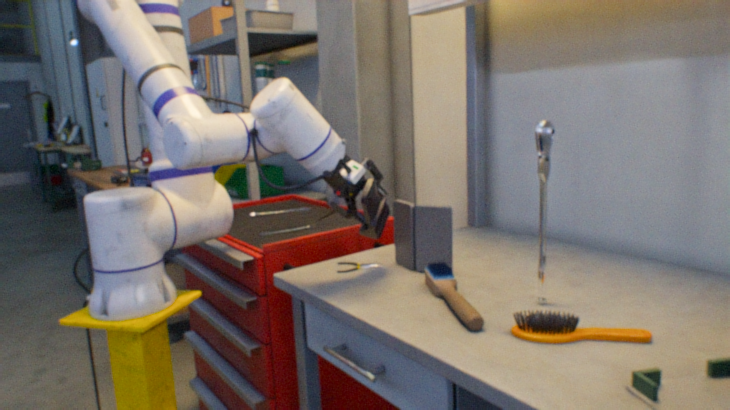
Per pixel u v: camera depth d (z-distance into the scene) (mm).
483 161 1598
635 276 1122
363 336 1027
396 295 1077
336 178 1091
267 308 1354
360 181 1134
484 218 1631
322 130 1036
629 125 1262
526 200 1534
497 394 719
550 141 944
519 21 1469
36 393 2504
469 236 1514
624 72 1254
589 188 1369
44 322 3376
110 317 1194
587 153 1360
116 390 1294
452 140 1740
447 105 1736
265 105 976
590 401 674
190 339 1805
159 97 1023
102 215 1173
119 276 1198
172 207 1275
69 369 2727
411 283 1144
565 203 1432
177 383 2534
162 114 1016
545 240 971
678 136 1178
